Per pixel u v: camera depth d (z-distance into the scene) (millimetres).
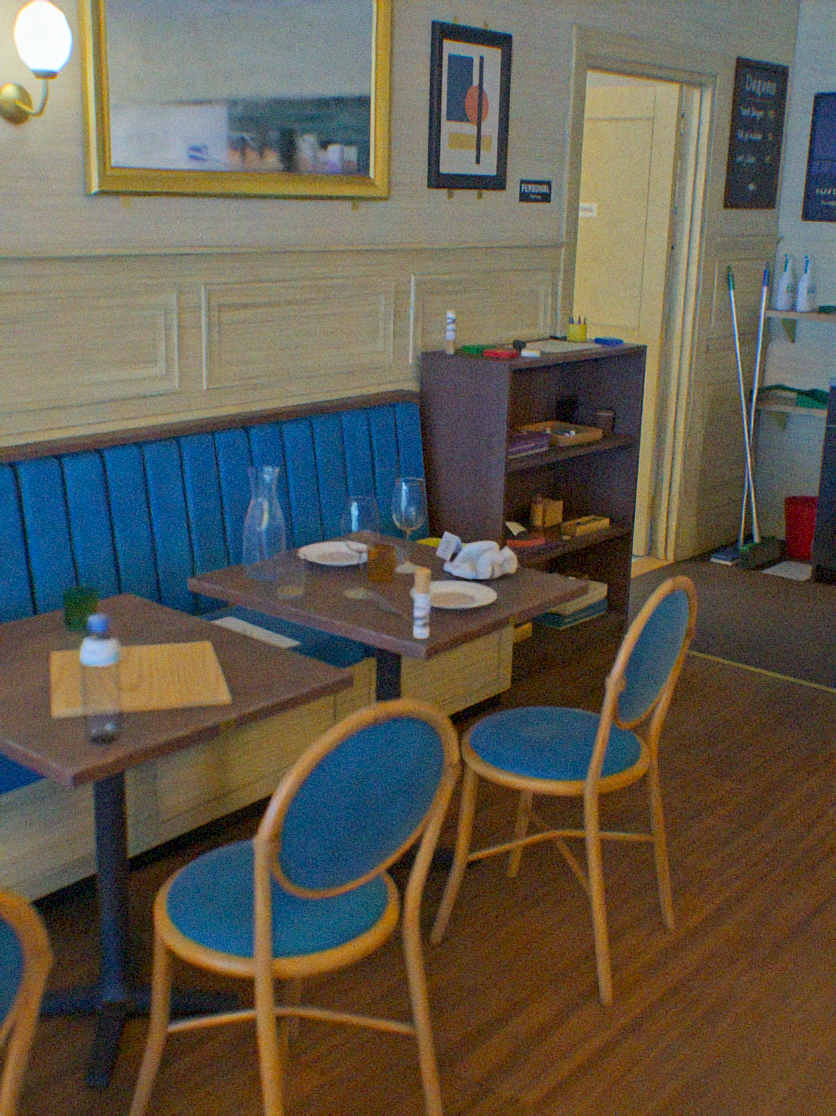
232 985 2744
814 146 5995
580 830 2911
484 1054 2548
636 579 5732
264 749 3400
